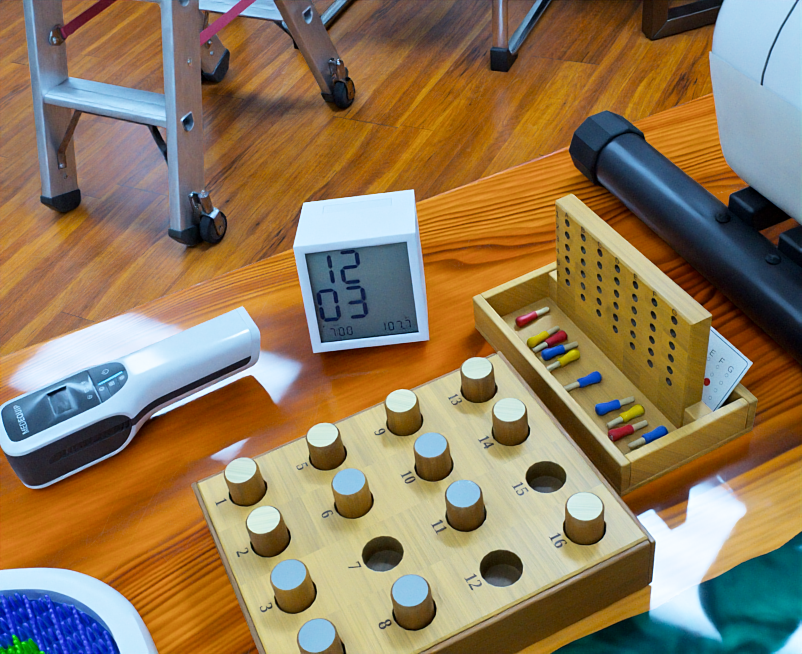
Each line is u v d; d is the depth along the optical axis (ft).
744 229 2.748
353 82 8.998
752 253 2.676
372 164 8.017
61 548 2.510
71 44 10.287
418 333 2.807
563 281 2.778
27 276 7.521
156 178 8.269
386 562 2.212
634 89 8.328
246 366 2.770
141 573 2.425
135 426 2.656
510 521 2.186
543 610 2.084
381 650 2.003
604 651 2.130
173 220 7.302
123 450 2.723
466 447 2.351
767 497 2.356
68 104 7.432
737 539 2.285
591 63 8.716
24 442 2.535
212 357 2.696
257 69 9.400
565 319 2.845
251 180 8.071
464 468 2.307
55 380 2.696
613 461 2.357
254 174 8.128
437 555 2.147
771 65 2.338
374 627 2.042
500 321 2.730
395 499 2.268
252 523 2.176
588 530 2.090
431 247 3.187
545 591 2.061
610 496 2.200
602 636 2.156
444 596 2.073
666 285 2.347
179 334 2.744
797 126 2.320
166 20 6.706
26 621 2.338
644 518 2.357
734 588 2.198
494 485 2.261
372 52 9.356
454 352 2.834
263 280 3.173
